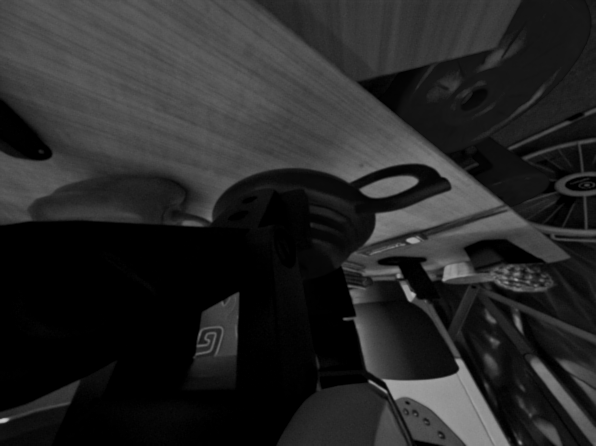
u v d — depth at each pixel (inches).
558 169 28.01
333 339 3.02
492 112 13.64
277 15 4.72
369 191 7.09
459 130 14.90
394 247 12.24
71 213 4.16
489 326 72.83
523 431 57.80
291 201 2.28
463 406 26.52
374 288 26.52
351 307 3.28
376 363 19.26
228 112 4.14
